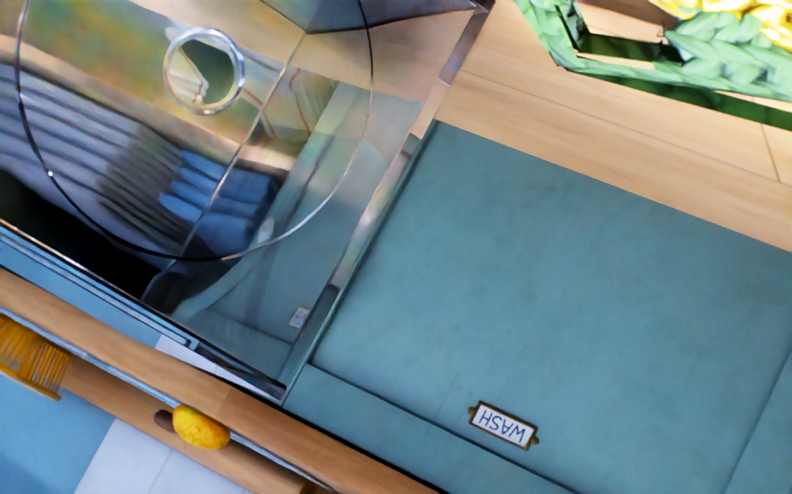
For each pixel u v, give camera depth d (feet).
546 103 0.961
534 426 4.950
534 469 4.902
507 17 0.854
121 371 6.337
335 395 5.226
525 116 1.008
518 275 5.172
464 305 5.203
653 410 4.832
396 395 5.172
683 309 4.918
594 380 4.939
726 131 0.846
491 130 1.078
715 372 4.804
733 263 4.913
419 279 5.302
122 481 7.888
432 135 5.495
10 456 8.234
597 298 5.038
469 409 5.051
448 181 5.402
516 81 0.950
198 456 7.389
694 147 0.897
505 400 5.024
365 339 5.292
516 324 5.109
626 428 4.842
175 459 7.822
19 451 8.225
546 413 4.957
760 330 4.800
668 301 4.946
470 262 5.255
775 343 4.768
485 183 5.346
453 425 5.058
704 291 4.914
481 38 0.909
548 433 4.929
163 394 6.029
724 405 4.755
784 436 4.626
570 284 5.091
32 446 8.206
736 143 0.856
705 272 4.936
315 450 5.132
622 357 4.933
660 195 1.019
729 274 4.904
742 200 0.943
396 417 5.115
